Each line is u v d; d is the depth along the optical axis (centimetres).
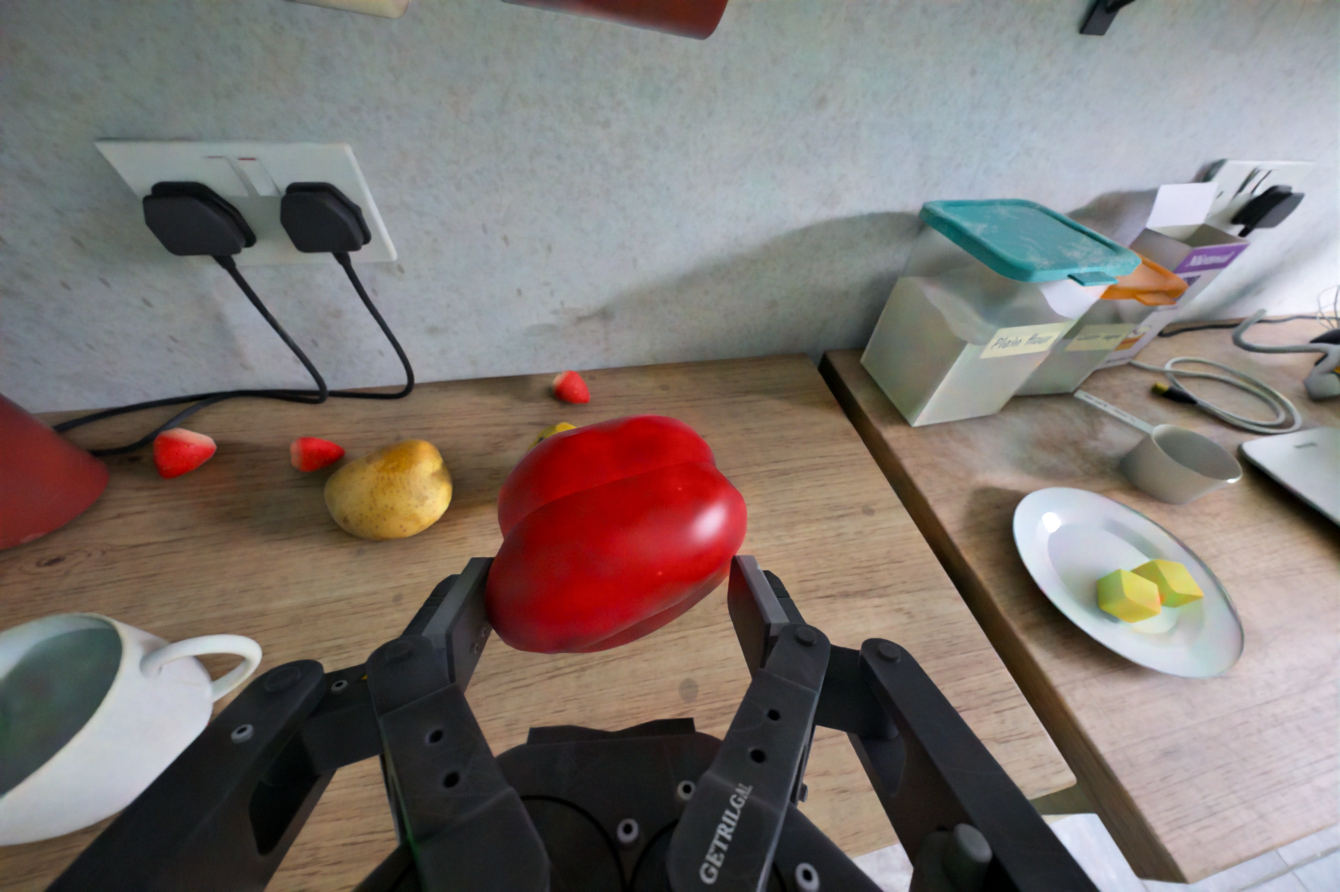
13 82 26.1
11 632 21.8
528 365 48.9
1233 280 64.0
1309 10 38.6
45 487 31.7
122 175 29.5
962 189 44.2
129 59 26.4
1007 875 6.2
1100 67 38.4
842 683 10.1
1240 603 36.5
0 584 30.5
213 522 34.7
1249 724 30.3
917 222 45.9
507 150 33.8
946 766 7.7
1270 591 37.4
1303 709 31.2
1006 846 6.5
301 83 28.7
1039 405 52.0
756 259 45.1
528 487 12.8
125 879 5.5
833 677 10.2
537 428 43.8
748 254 44.5
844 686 10.1
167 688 22.9
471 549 34.8
